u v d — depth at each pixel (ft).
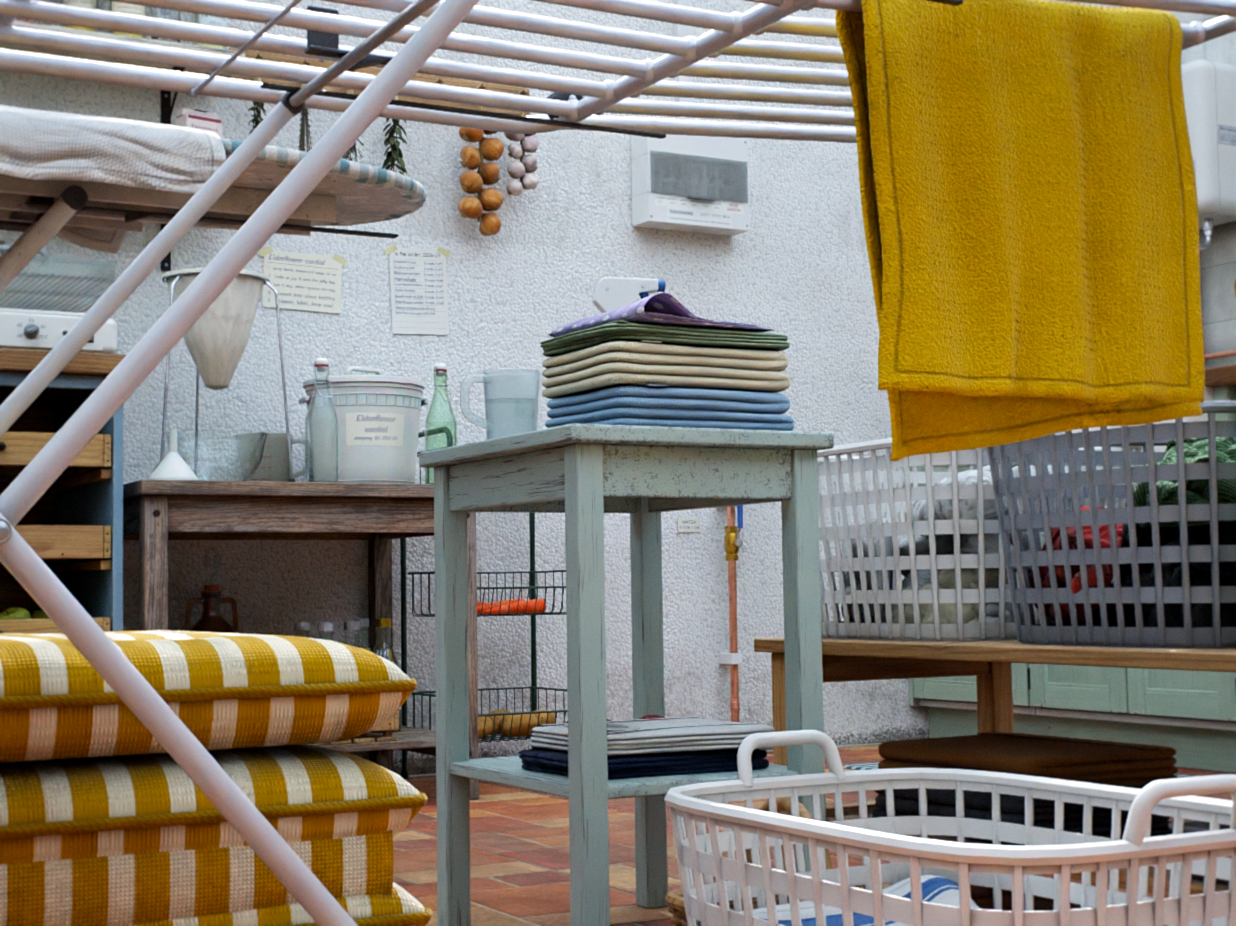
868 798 12.017
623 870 9.102
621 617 14.954
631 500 8.138
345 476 12.496
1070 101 4.717
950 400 4.609
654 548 8.138
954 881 5.815
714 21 4.514
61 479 12.400
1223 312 15.669
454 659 7.624
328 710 3.507
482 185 14.262
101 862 3.267
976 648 7.172
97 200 6.415
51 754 3.283
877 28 4.454
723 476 6.911
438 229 14.384
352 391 12.481
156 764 3.405
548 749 7.216
